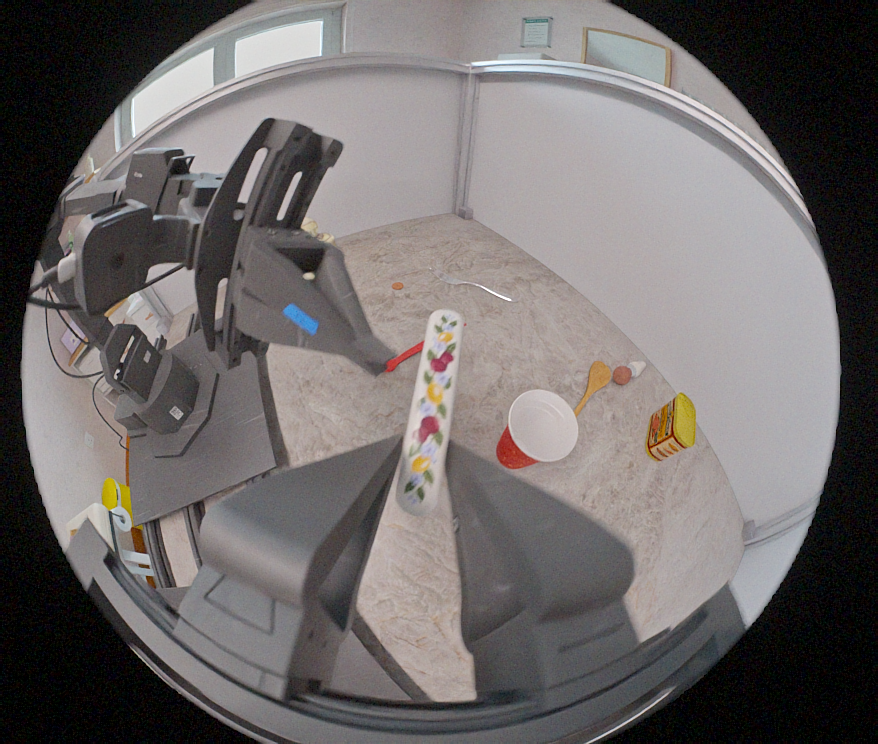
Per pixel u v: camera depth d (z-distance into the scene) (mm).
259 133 60
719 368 268
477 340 439
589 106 239
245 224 85
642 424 347
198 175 100
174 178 78
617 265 421
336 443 324
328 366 397
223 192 70
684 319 321
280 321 93
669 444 267
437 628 190
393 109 415
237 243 91
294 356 406
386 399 367
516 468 298
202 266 88
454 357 97
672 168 193
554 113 315
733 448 243
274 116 291
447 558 246
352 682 112
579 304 521
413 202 693
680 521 234
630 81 111
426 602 212
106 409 641
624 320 463
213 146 256
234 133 266
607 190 346
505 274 566
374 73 301
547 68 208
